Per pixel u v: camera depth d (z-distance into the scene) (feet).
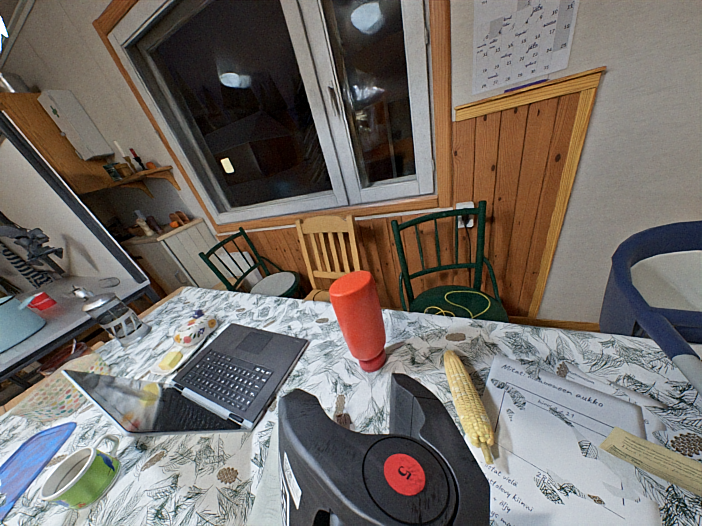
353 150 3.621
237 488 1.263
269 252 5.766
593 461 1.013
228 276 6.621
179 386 1.958
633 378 1.242
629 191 2.747
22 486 1.554
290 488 0.371
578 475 0.989
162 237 5.049
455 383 1.343
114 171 5.357
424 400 0.466
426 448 0.347
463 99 2.812
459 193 3.413
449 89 2.779
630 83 2.269
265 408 1.629
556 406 1.225
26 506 1.434
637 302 1.496
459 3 2.371
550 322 4.120
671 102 2.241
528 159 2.890
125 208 7.090
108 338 7.902
